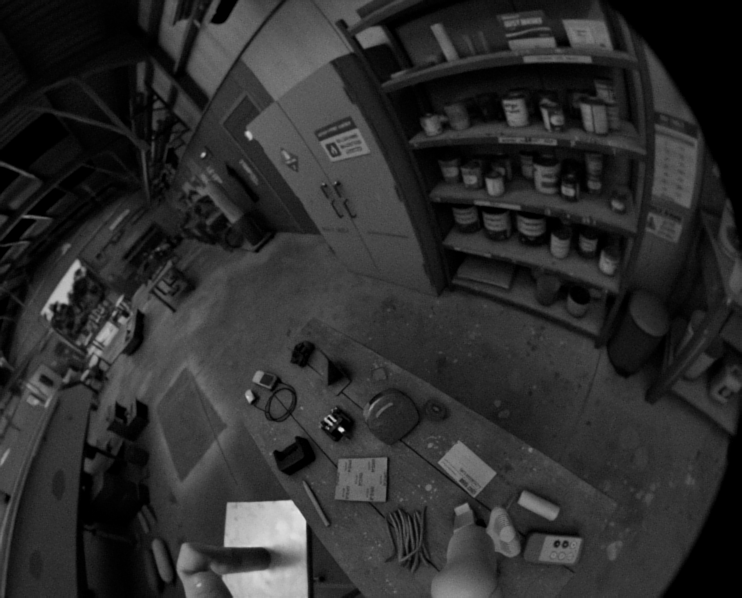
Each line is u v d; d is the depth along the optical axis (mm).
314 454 713
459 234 1397
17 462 1294
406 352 1723
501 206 911
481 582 120
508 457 408
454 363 1455
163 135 3524
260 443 850
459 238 1379
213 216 5196
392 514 489
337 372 827
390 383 714
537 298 1151
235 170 3626
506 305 1415
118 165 7537
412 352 1694
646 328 435
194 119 3335
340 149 1256
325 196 1779
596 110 238
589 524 190
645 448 376
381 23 632
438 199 1206
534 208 762
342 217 1860
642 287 563
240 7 1048
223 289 4478
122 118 4356
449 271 1619
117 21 1268
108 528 2320
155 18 1282
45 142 2810
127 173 7863
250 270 4273
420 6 450
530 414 984
